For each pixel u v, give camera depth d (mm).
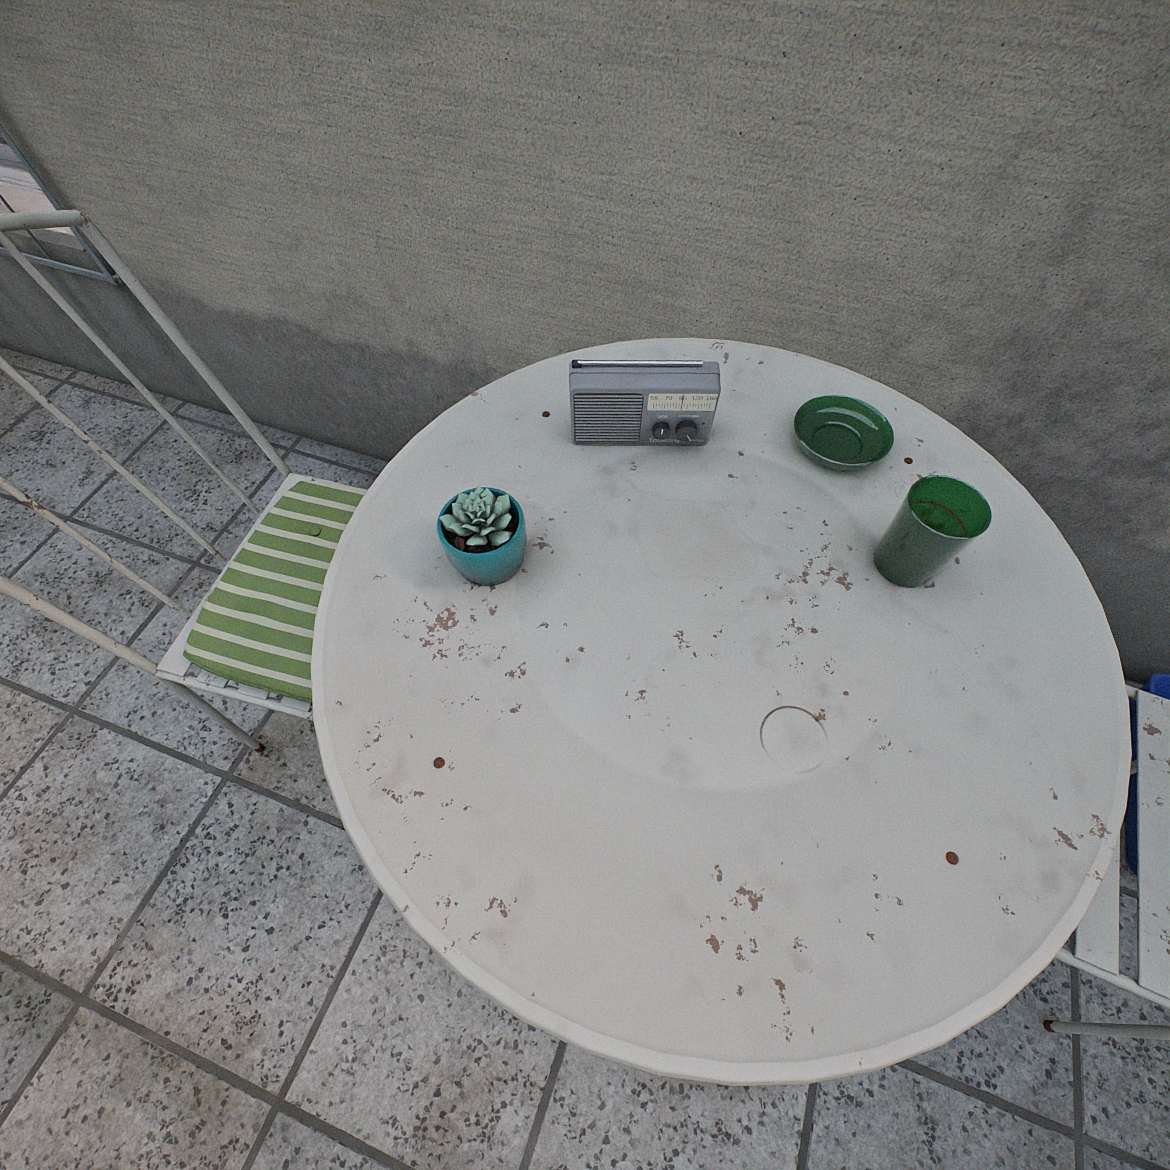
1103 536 1039
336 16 793
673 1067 410
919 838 485
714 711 539
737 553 625
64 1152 932
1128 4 554
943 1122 947
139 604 1422
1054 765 514
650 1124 947
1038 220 710
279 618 855
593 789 505
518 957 445
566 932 453
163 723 1276
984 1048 994
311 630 846
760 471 681
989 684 551
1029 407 898
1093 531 1038
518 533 559
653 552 626
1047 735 527
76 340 1702
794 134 724
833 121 701
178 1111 957
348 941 1074
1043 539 632
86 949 1068
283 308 1292
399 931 1081
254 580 886
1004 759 517
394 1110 957
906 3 603
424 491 667
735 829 489
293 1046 999
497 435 710
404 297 1148
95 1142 938
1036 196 692
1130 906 1098
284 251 1159
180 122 1006
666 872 473
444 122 856
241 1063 988
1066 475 968
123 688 1316
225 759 1237
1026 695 546
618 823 492
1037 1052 992
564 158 839
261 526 947
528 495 664
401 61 810
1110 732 528
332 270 1156
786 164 752
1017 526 641
